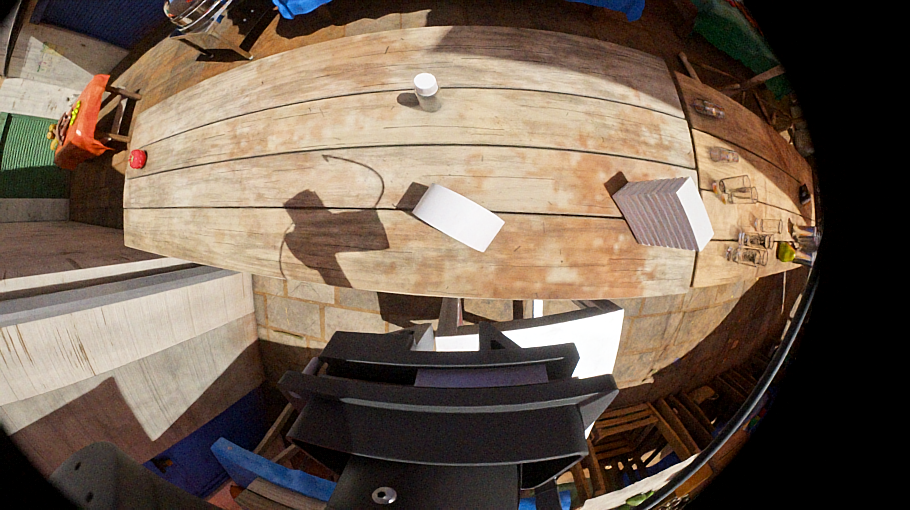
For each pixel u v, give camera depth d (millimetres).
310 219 451
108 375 516
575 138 330
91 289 515
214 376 1072
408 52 394
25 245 578
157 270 854
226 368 1169
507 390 57
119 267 679
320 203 445
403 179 406
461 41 367
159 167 586
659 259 289
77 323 460
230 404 1126
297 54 453
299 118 452
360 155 423
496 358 70
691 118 259
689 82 242
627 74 283
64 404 254
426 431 52
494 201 371
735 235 225
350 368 89
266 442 884
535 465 58
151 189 600
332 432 55
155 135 599
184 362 912
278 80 466
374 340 91
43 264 436
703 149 256
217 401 1041
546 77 334
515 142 358
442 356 77
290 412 1210
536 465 57
